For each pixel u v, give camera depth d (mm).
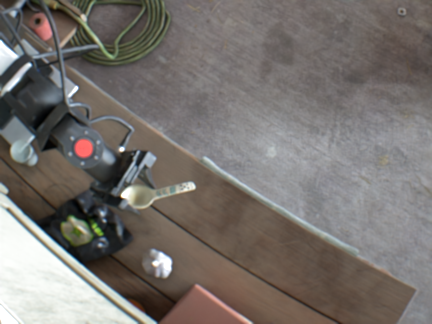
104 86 2074
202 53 2178
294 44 2215
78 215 931
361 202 1837
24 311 264
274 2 2332
